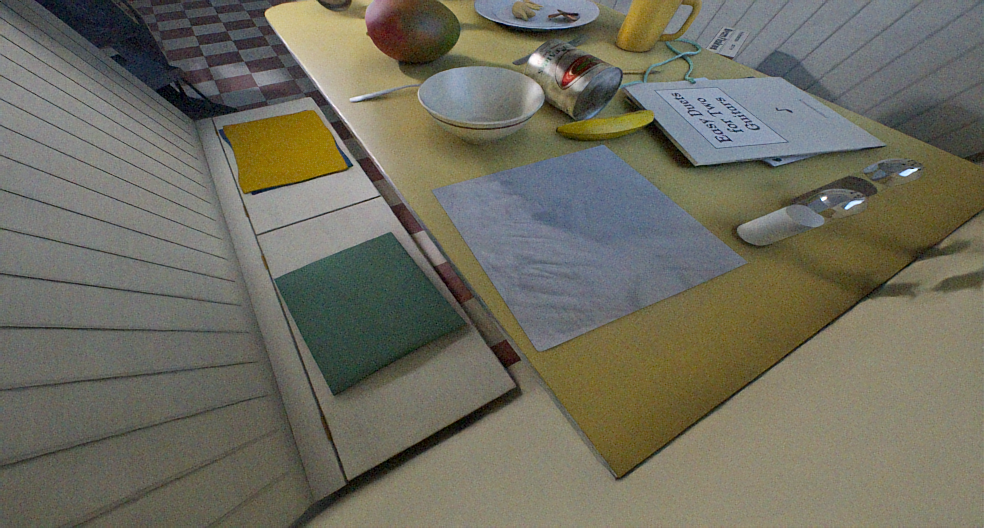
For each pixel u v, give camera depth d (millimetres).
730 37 588
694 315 237
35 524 188
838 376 175
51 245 299
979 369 136
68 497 207
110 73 597
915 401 136
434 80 319
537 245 269
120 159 466
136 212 427
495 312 233
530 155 340
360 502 355
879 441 126
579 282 249
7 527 179
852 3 549
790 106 391
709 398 203
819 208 214
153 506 244
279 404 439
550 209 294
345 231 627
